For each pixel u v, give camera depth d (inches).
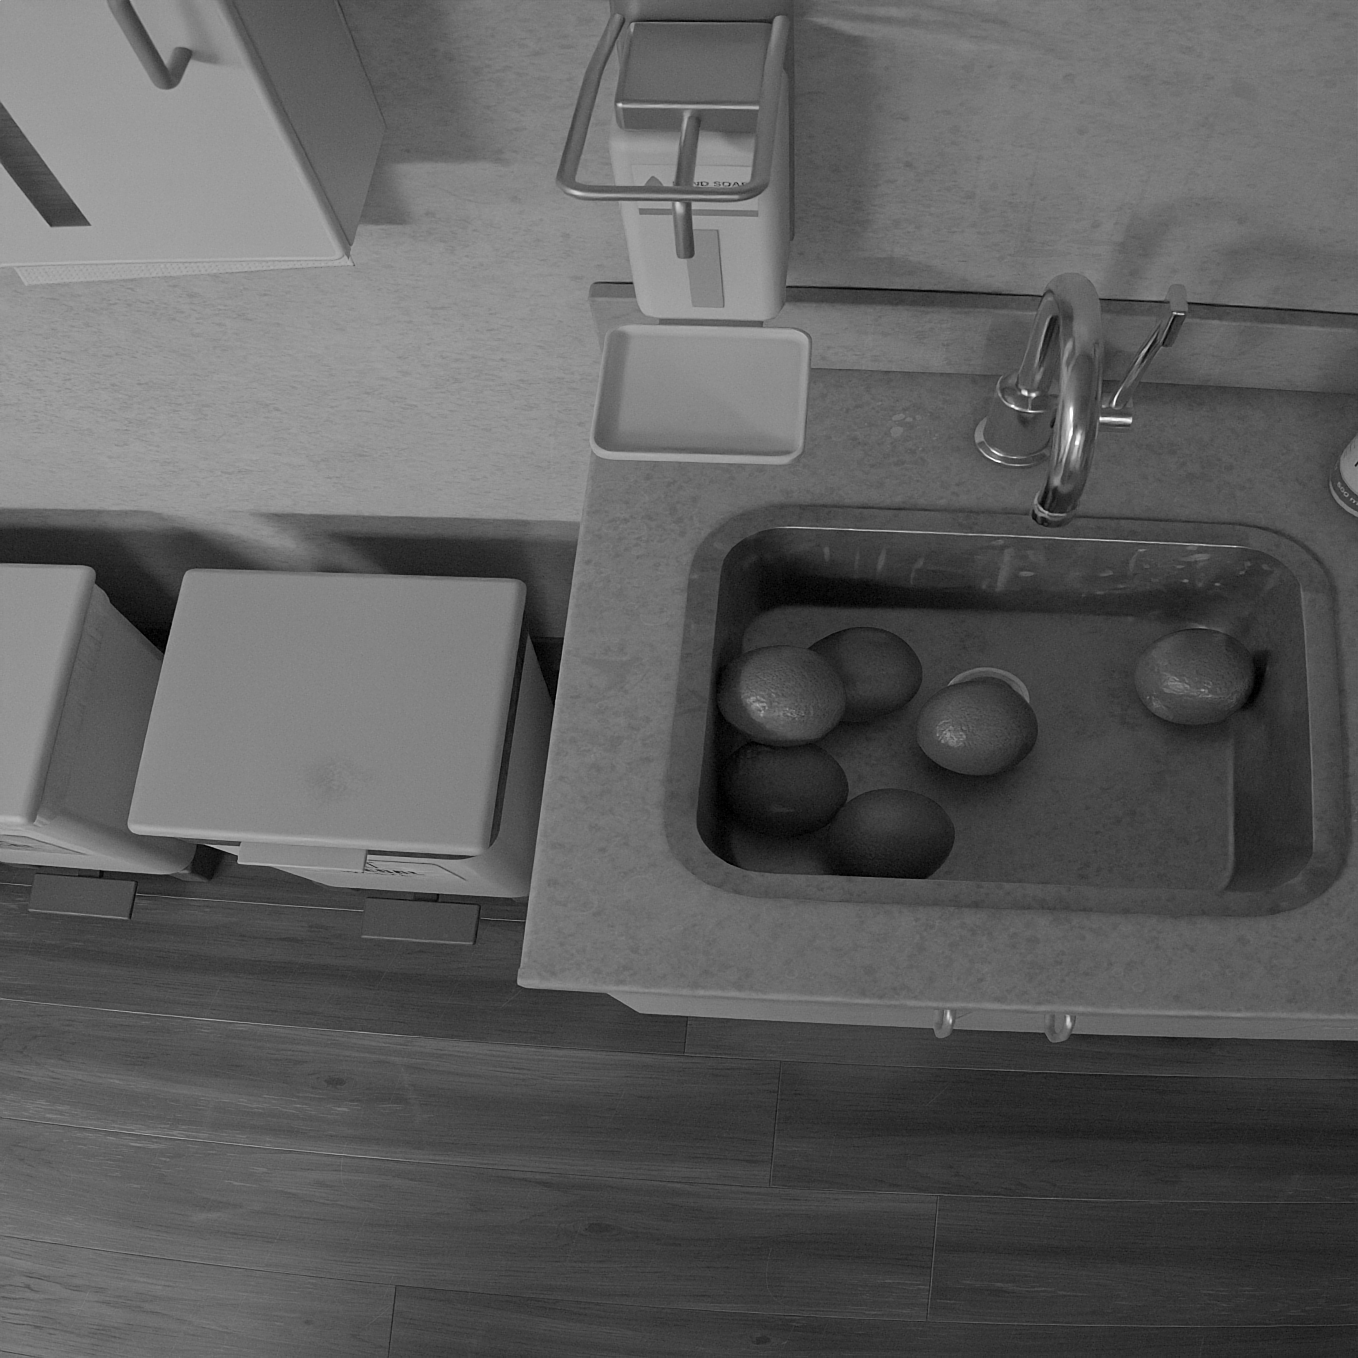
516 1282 66.83
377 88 32.91
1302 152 32.74
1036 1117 68.38
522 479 55.37
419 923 70.63
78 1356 66.17
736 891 38.43
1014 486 42.37
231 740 54.33
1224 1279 64.93
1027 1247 66.15
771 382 36.42
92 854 64.60
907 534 42.01
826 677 41.11
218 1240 68.15
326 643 55.53
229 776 53.83
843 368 43.95
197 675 55.36
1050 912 37.91
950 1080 69.27
